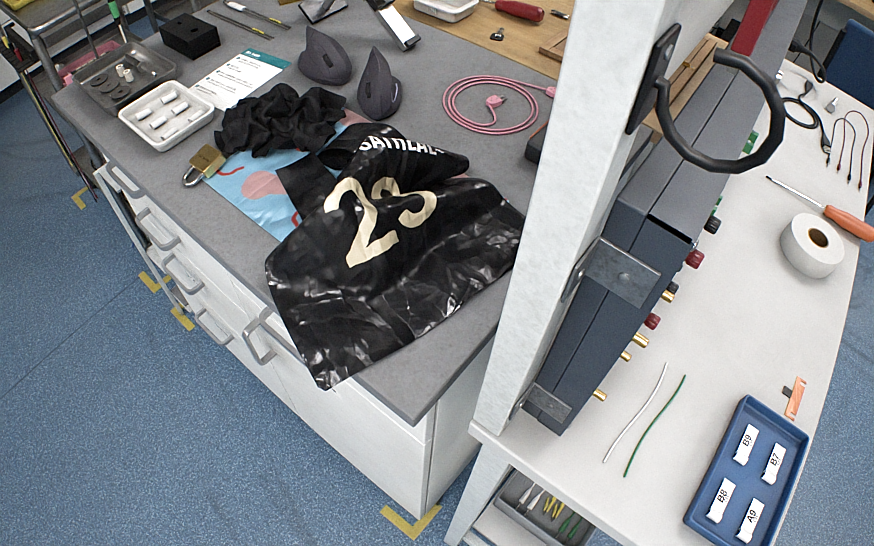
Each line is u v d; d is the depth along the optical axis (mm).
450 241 585
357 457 1081
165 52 840
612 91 174
